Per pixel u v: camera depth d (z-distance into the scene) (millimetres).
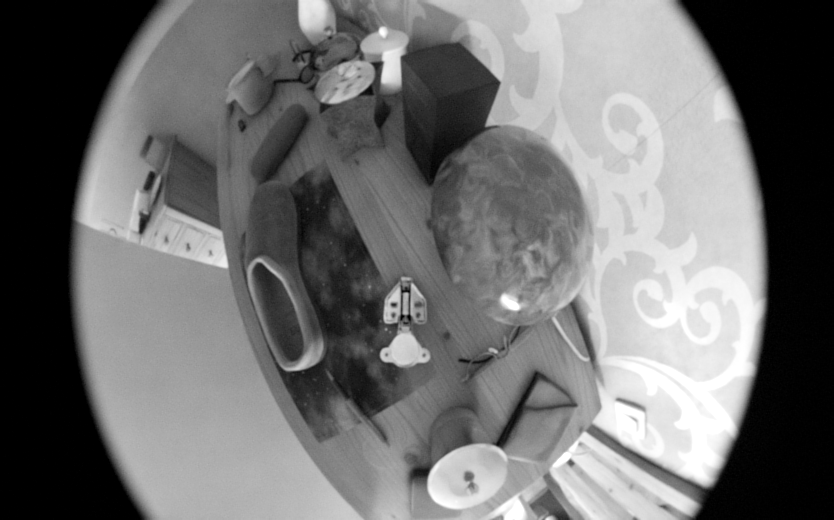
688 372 69
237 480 178
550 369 271
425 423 262
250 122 330
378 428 260
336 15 448
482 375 271
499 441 250
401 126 318
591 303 254
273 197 248
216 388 269
